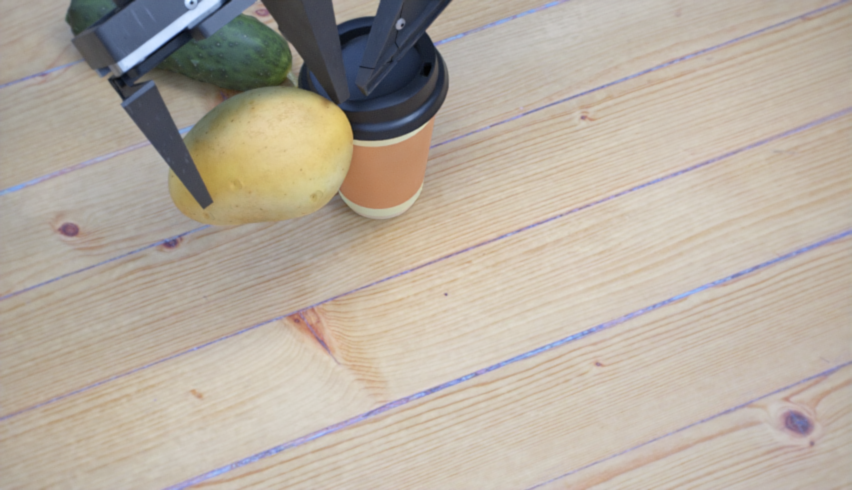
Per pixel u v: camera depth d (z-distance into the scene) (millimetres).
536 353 1086
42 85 1200
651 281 1112
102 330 1100
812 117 1176
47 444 1059
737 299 1104
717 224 1133
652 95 1187
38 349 1093
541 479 1042
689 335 1091
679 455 1049
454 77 1198
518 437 1057
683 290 1108
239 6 919
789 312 1098
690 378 1076
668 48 1208
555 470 1045
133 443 1059
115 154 1169
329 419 1065
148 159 1167
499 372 1080
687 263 1118
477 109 1184
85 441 1060
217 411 1069
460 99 1188
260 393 1075
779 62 1200
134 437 1061
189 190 972
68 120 1184
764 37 1211
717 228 1131
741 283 1110
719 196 1144
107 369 1085
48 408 1072
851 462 1045
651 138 1169
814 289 1107
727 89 1189
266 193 989
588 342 1090
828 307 1100
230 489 1042
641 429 1058
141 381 1081
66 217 1144
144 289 1115
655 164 1158
